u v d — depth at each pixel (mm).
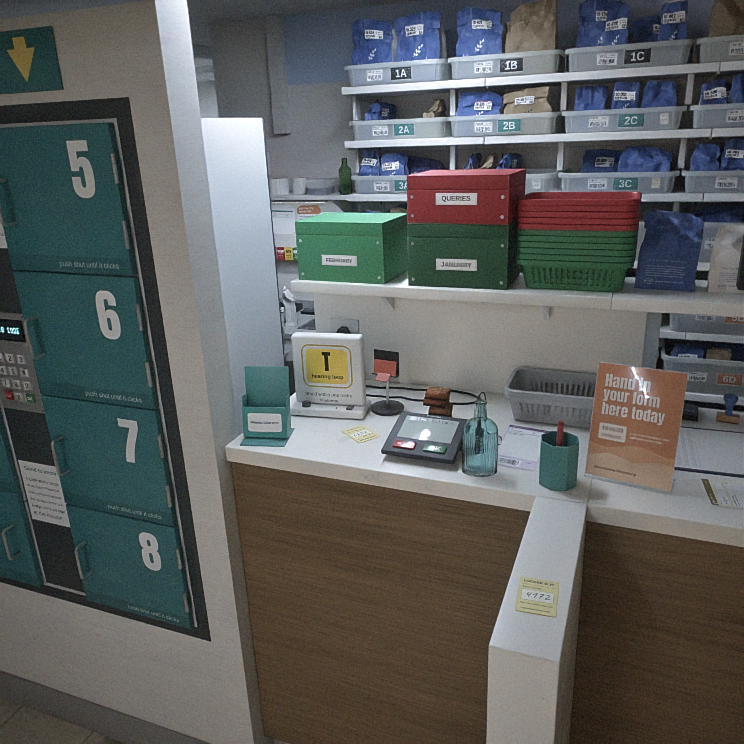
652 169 2440
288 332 3191
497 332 1792
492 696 985
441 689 1620
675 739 1420
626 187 2473
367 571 1584
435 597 1534
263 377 1625
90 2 1302
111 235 1443
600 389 1366
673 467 1311
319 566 1635
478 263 1637
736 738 1365
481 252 1626
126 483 1687
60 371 1642
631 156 2469
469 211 1601
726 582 1264
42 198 1481
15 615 2117
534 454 1498
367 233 1717
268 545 1676
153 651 1913
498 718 995
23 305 1614
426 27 2564
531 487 1366
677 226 1531
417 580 1537
